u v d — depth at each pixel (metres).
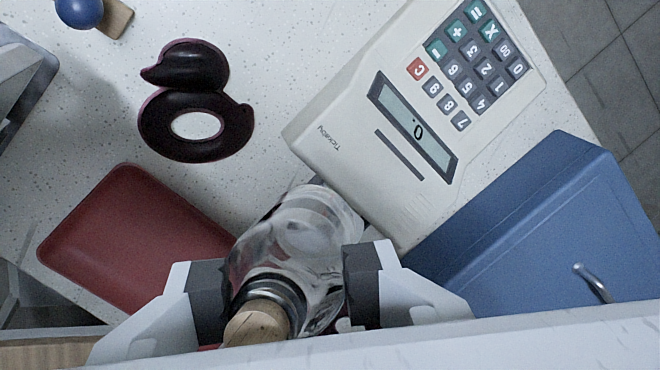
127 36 0.423
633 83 1.685
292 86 0.472
